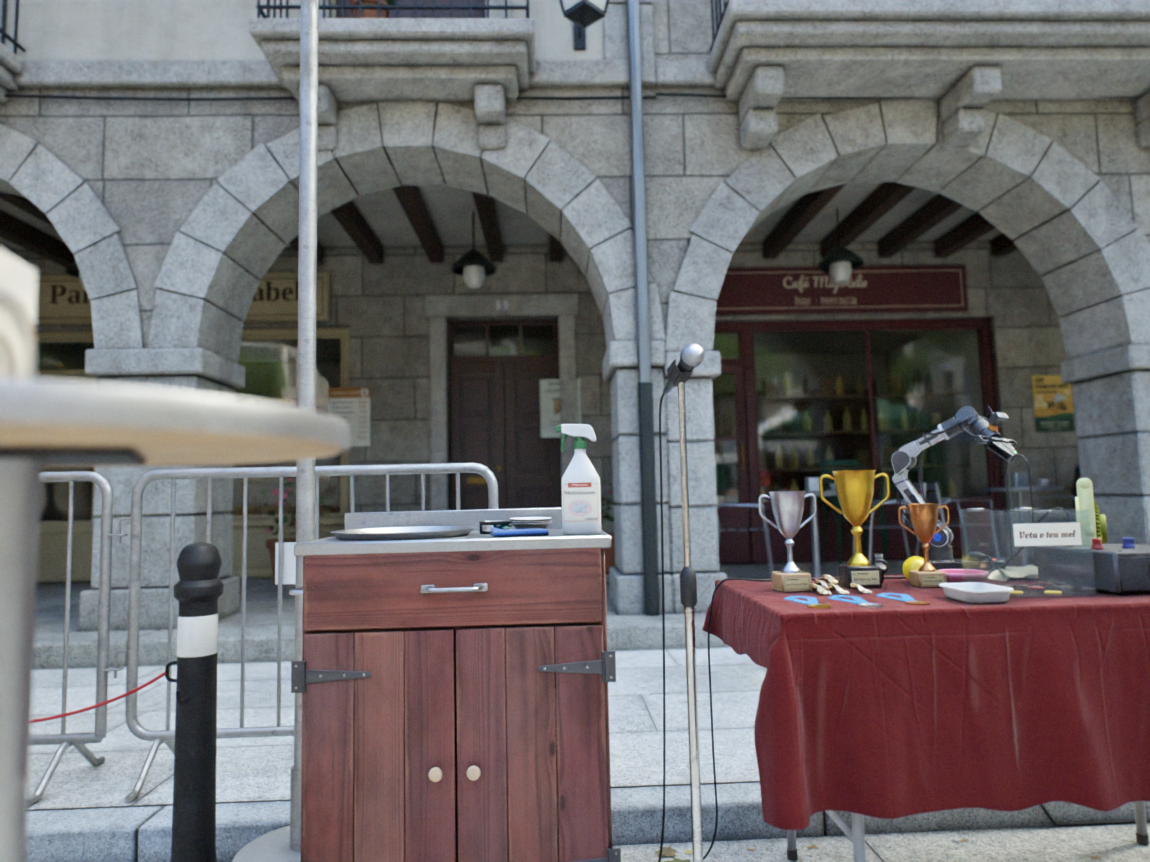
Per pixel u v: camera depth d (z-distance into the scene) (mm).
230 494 5288
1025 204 5361
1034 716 1550
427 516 2174
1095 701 1549
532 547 1754
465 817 1697
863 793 1518
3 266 604
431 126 4996
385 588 1734
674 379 1740
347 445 757
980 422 2476
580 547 1759
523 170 4994
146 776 2380
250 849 1965
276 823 2136
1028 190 5236
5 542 660
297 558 2026
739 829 2181
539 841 1698
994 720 1537
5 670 653
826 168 5260
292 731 2500
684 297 4960
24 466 676
